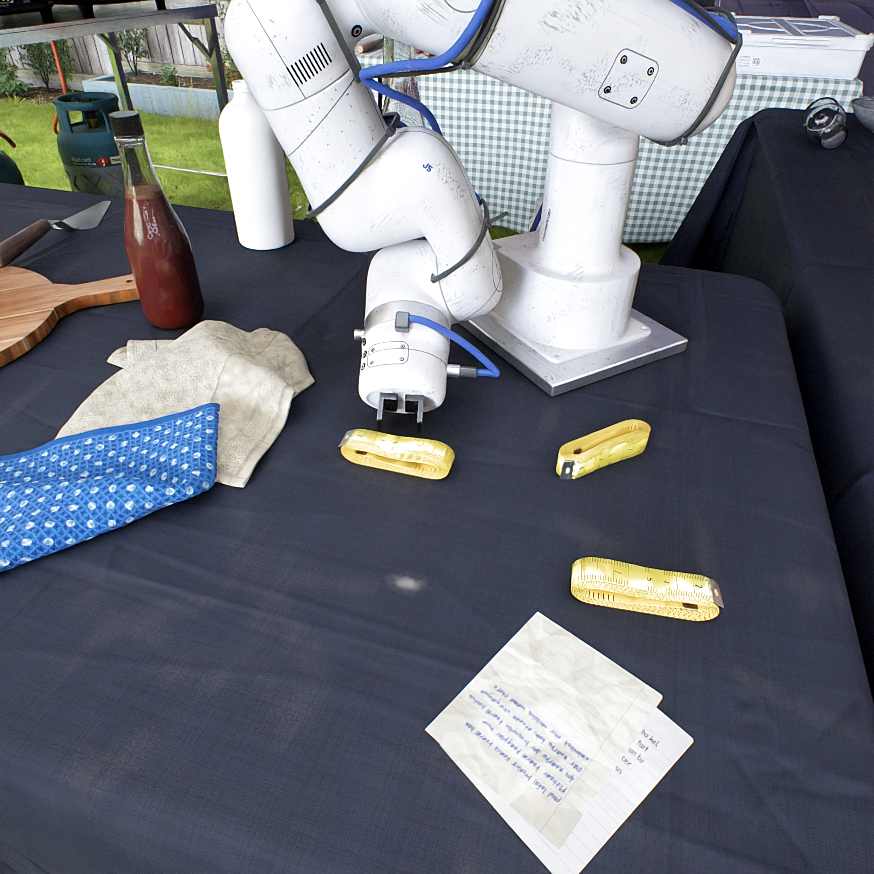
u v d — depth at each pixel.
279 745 0.347
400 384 0.528
